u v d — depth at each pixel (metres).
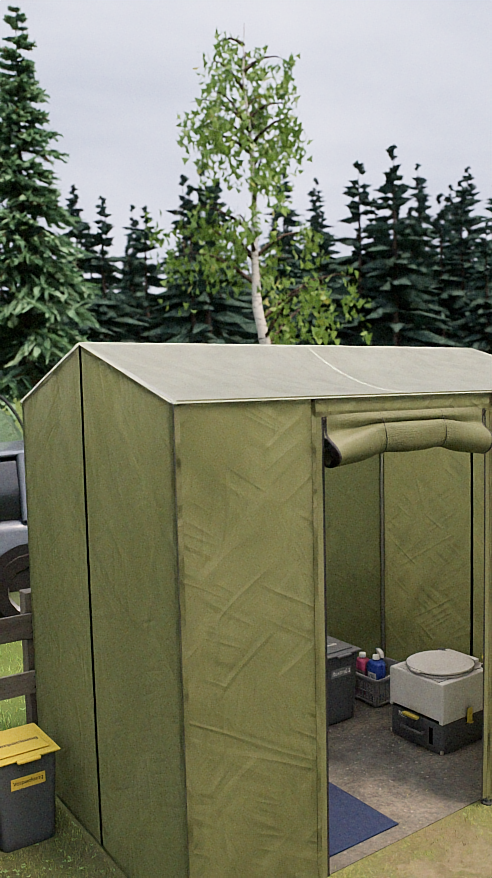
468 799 3.506
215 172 17.805
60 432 3.255
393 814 3.404
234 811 2.677
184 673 2.508
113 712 3.001
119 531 2.859
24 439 3.634
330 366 3.522
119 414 2.772
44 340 22.968
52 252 24.139
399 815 3.394
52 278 22.620
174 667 2.544
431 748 3.988
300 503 2.760
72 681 3.340
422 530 4.721
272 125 17.963
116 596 2.904
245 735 2.698
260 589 2.690
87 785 3.270
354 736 4.194
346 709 4.404
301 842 2.839
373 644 5.030
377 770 3.809
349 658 4.379
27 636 3.833
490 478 3.352
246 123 16.182
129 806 2.907
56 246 23.684
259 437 2.640
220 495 2.561
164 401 2.481
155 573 2.633
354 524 4.878
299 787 2.825
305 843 2.848
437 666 4.080
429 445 3.066
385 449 2.945
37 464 3.521
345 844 3.178
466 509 4.443
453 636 4.566
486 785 3.448
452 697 3.951
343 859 3.082
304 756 2.825
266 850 2.758
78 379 3.056
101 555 2.982
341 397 2.840
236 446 2.586
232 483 2.590
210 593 2.567
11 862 3.105
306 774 2.835
